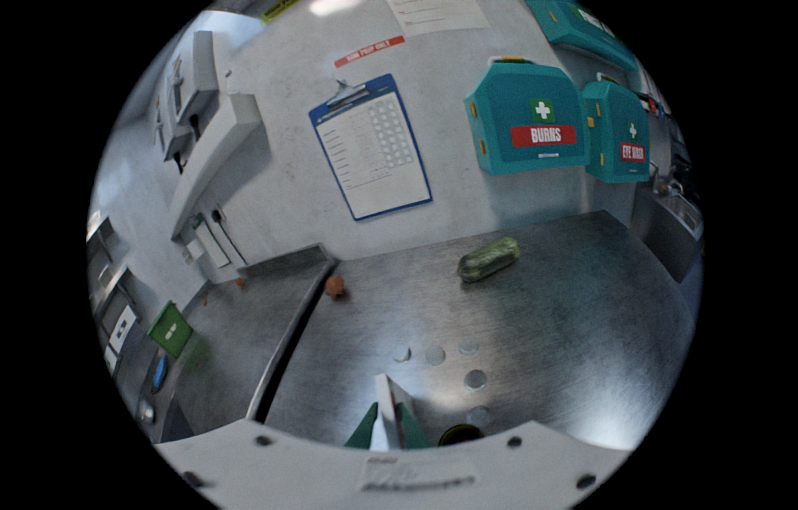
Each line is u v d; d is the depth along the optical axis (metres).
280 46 0.226
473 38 0.205
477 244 0.432
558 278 0.264
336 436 0.175
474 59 0.243
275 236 0.614
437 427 0.163
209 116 0.330
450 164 0.408
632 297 0.138
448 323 0.291
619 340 0.117
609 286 0.187
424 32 0.216
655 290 0.098
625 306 0.141
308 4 0.136
